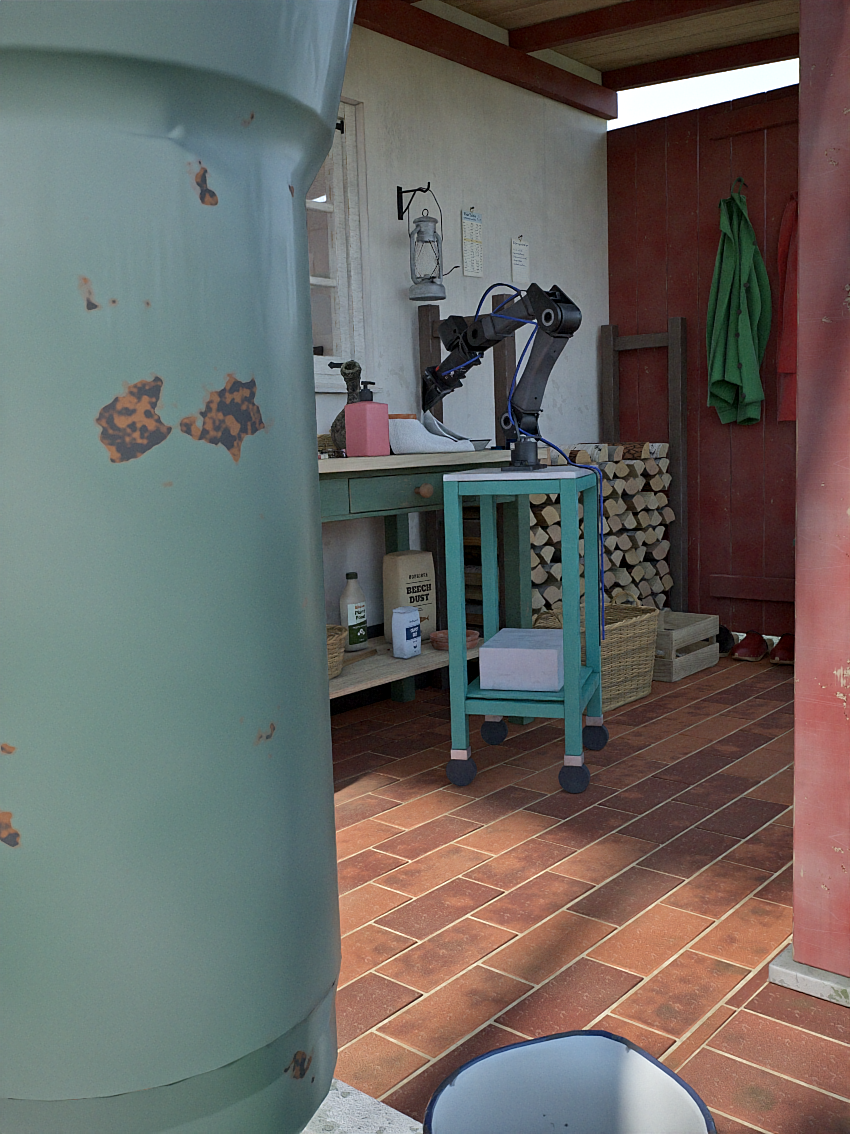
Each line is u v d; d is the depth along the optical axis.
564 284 3.957
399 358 3.300
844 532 1.425
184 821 0.188
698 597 4.076
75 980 0.184
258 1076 0.203
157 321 0.177
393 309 3.265
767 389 3.804
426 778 2.536
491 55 3.486
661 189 3.983
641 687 3.213
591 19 3.402
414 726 2.998
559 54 3.852
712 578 3.985
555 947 1.681
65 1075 0.186
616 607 3.390
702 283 3.920
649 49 3.777
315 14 0.190
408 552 3.020
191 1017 0.191
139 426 0.177
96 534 0.177
